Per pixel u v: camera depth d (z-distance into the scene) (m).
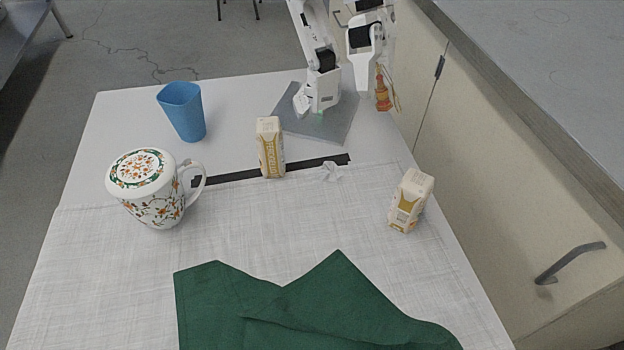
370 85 0.438
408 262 0.481
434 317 0.433
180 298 0.450
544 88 0.495
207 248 0.499
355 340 0.416
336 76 0.591
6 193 1.514
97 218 0.534
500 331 0.423
